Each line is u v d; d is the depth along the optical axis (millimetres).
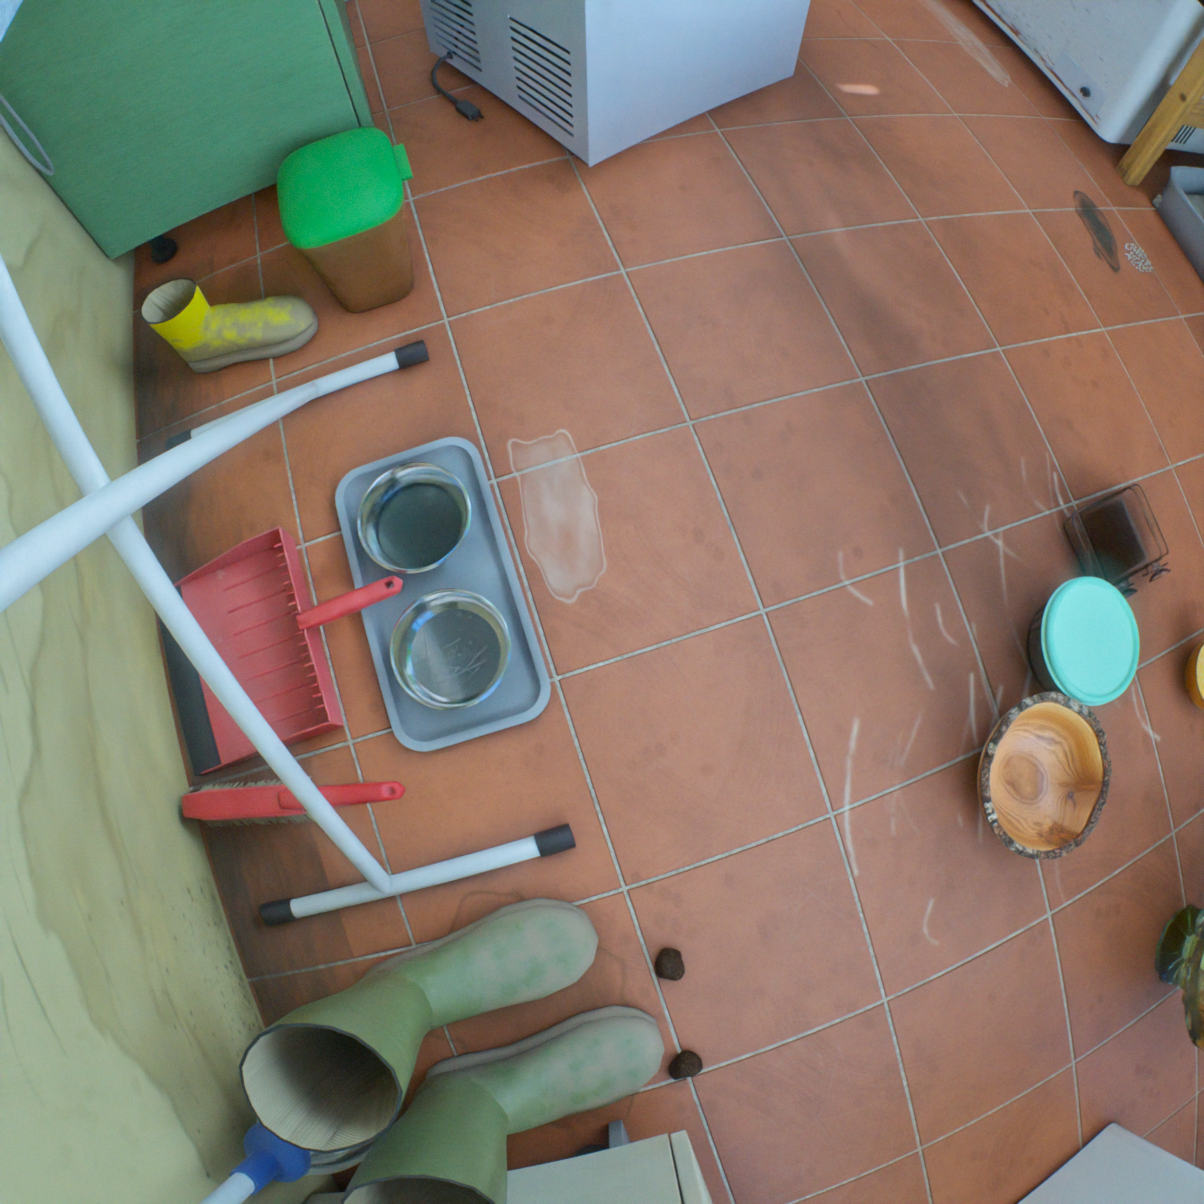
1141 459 942
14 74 539
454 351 987
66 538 291
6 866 478
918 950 814
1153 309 1003
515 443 955
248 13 646
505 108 1090
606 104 905
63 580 708
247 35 680
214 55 688
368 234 825
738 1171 758
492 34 908
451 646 895
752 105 1086
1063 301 1001
